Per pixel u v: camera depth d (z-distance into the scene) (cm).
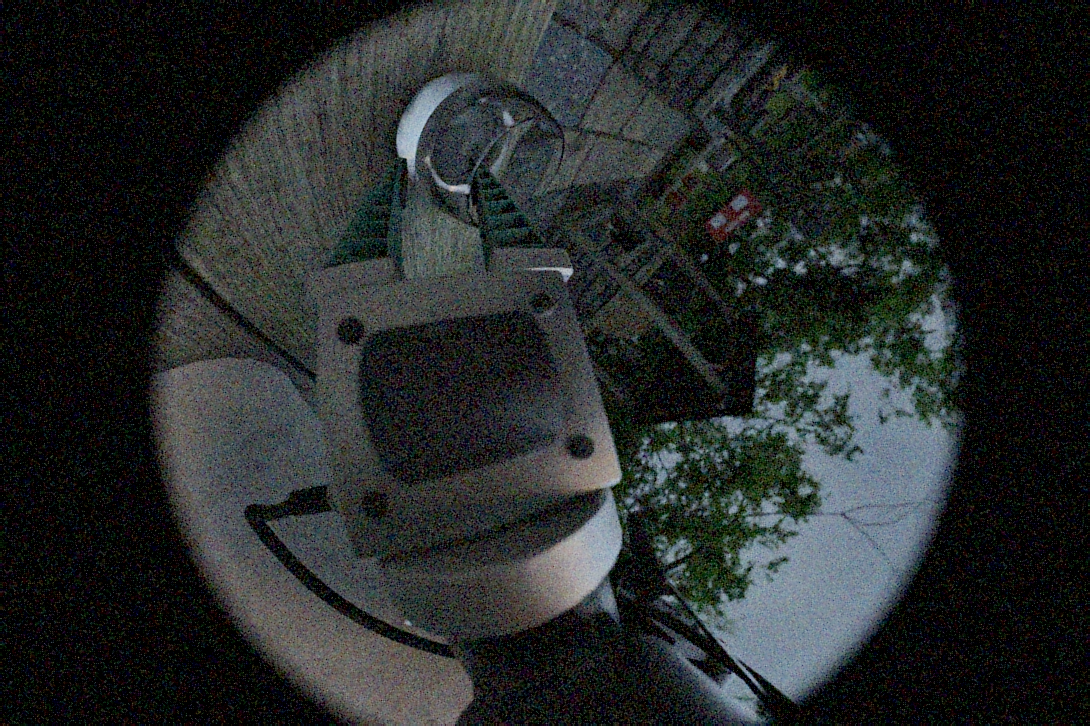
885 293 510.0
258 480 6.0
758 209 226.1
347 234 5.8
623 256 182.0
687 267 239.7
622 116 98.6
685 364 280.9
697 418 197.5
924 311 350.1
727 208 251.3
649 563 6.1
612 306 206.4
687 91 53.8
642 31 40.4
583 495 5.4
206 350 5.8
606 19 34.2
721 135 98.0
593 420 5.9
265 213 5.3
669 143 179.4
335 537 7.4
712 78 44.9
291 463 7.9
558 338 6.1
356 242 5.9
